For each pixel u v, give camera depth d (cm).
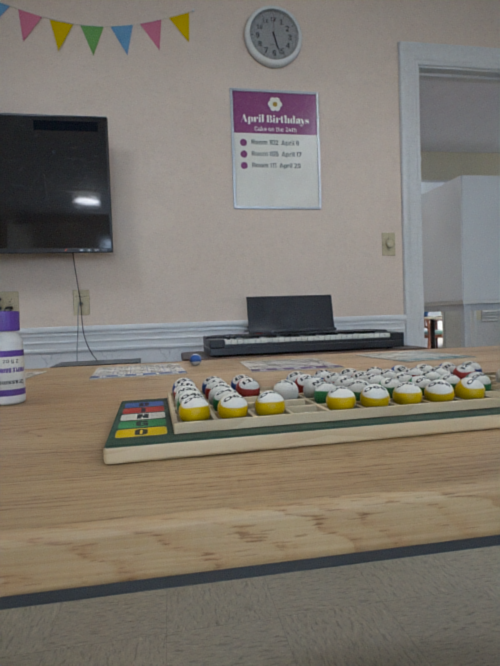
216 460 29.0
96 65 210.7
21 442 35.2
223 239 222.6
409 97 234.7
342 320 230.9
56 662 115.7
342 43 229.8
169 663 114.1
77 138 194.6
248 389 40.7
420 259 238.8
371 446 30.9
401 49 232.6
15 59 204.9
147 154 215.5
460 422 33.6
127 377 73.8
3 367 51.3
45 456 31.2
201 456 30.0
